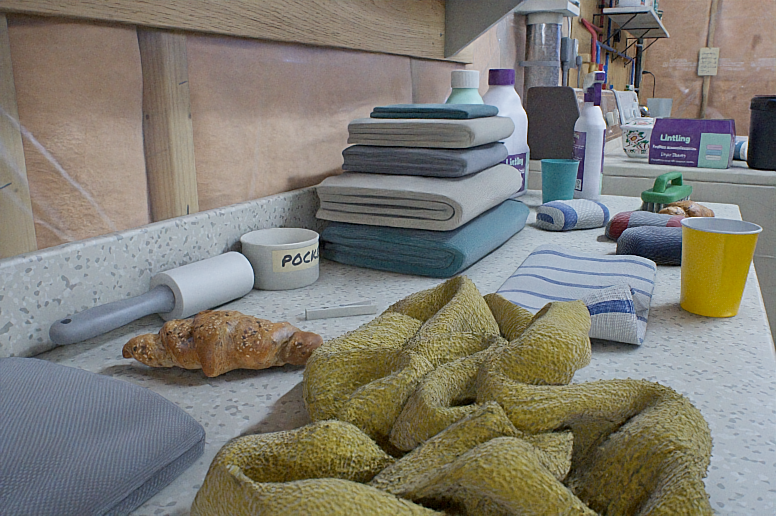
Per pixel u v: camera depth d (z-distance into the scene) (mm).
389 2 1031
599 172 1276
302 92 892
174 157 679
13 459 330
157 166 689
